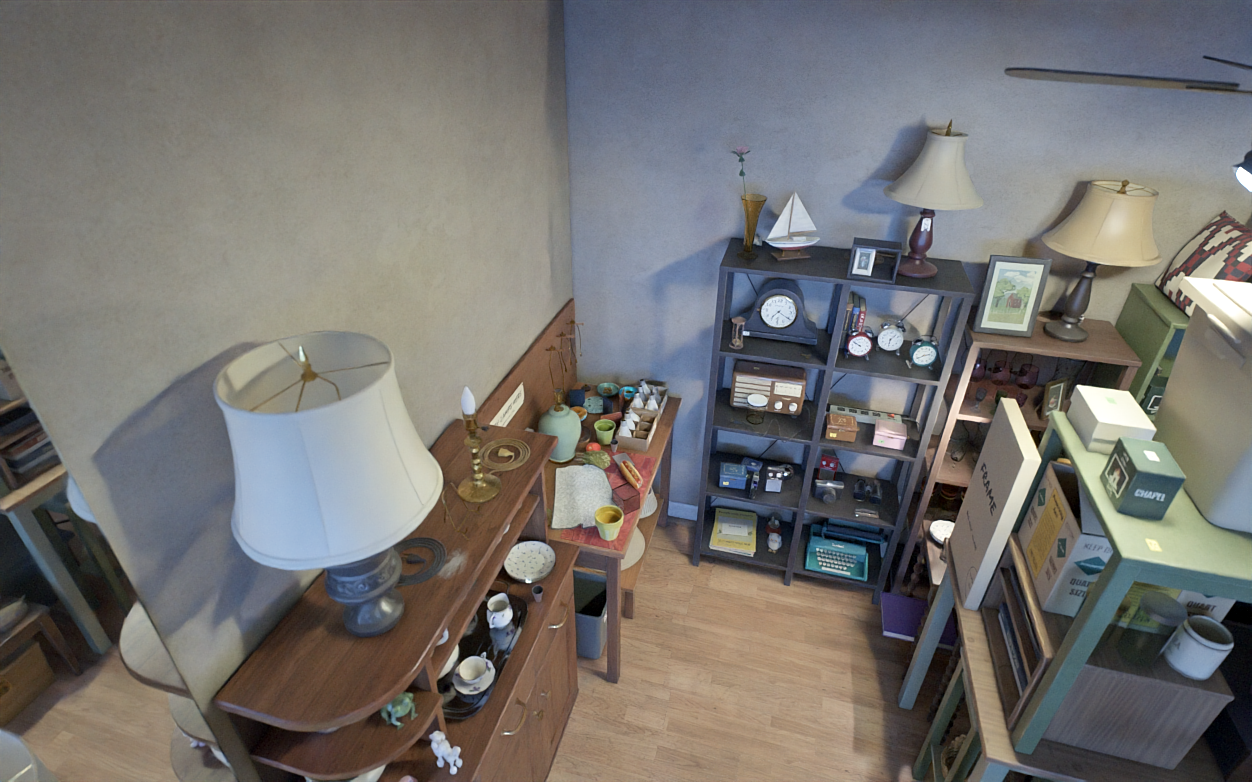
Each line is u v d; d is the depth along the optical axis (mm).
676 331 3090
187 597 1222
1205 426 1429
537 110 2426
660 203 2803
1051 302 2585
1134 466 1380
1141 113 2210
